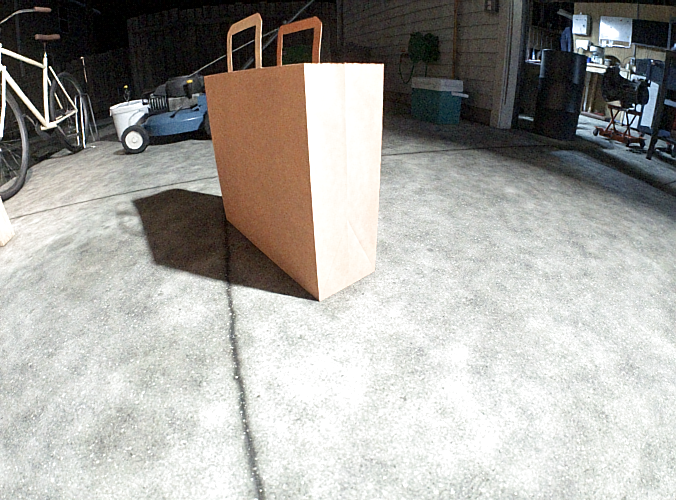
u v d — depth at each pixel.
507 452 0.287
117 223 0.835
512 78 2.006
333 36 5.615
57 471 0.226
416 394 0.376
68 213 0.918
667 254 0.619
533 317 0.484
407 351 0.443
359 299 0.552
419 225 0.795
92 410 0.319
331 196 0.481
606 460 0.243
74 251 0.689
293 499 0.257
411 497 0.256
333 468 0.291
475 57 2.201
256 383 0.394
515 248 0.686
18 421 0.265
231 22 4.872
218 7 4.656
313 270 0.525
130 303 0.526
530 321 0.477
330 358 0.436
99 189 1.130
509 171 1.215
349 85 0.423
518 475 0.259
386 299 0.550
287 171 0.485
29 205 1.020
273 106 0.461
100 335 0.445
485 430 0.318
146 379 0.381
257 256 0.678
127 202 0.982
